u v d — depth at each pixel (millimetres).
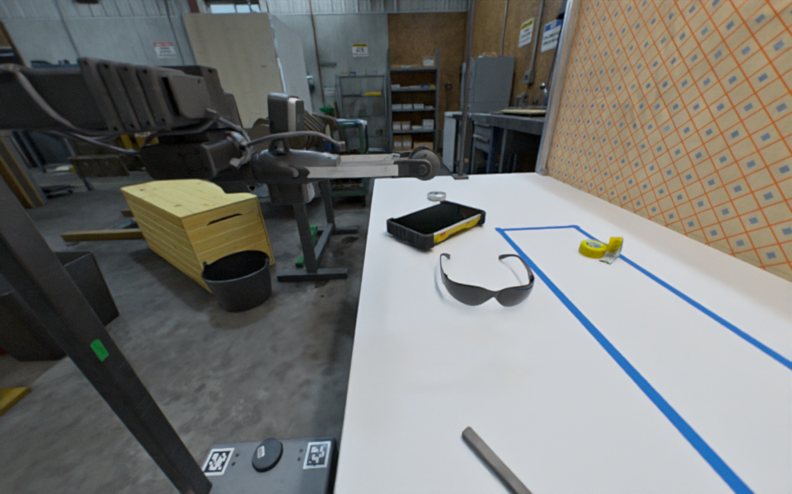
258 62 2097
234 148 338
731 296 421
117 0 4615
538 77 2648
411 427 263
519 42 2987
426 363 327
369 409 279
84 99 234
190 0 4638
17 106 234
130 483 808
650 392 287
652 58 663
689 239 591
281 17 4790
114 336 1340
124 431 940
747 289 435
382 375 314
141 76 228
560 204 809
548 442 248
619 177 774
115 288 1705
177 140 300
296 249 2108
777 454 235
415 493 218
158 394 1060
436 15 4866
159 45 4892
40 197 3269
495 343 351
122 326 1401
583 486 219
